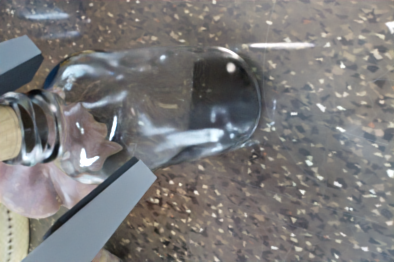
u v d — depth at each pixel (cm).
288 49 20.4
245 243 22.8
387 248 19.4
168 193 24.8
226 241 23.4
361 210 19.8
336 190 20.2
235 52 21.7
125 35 24.8
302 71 20.3
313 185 20.7
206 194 23.6
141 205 25.8
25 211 25.1
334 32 19.4
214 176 23.2
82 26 26.3
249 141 22.0
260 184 22.0
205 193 23.6
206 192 23.6
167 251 25.4
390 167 19.0
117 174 15.6
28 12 28.5
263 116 21.5
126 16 24.6
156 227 25.5
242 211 22.7
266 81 21.2
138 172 15.9
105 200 14.8
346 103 19.5
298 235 21.4
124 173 15.6
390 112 18.7
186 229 24.5
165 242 25.3
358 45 18.9
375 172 19.3
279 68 20.8
